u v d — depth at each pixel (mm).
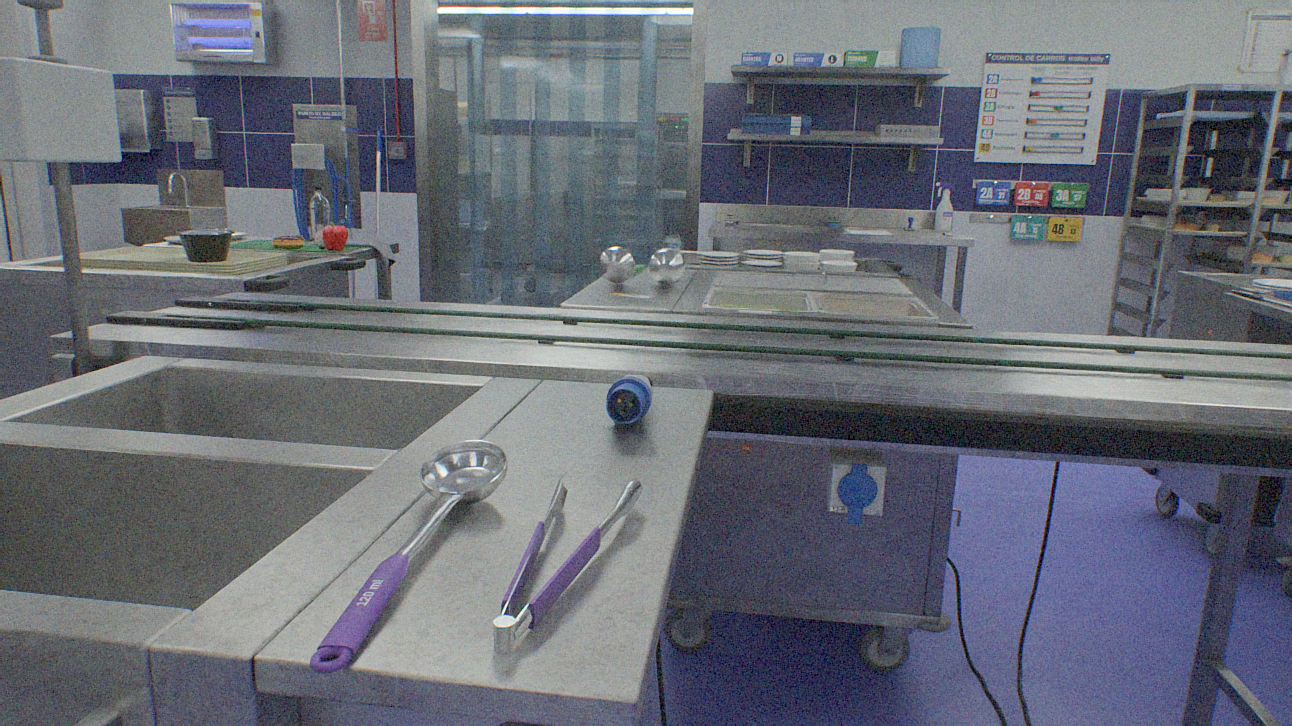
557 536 781
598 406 1196
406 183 5243
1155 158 4640
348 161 5259
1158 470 3150
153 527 992
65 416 1167
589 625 633
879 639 2169
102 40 5308
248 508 969
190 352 1510
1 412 1098
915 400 1352
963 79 4687
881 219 4876
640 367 1426
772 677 2159
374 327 1629
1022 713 2043
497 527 796
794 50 4773
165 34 5249
